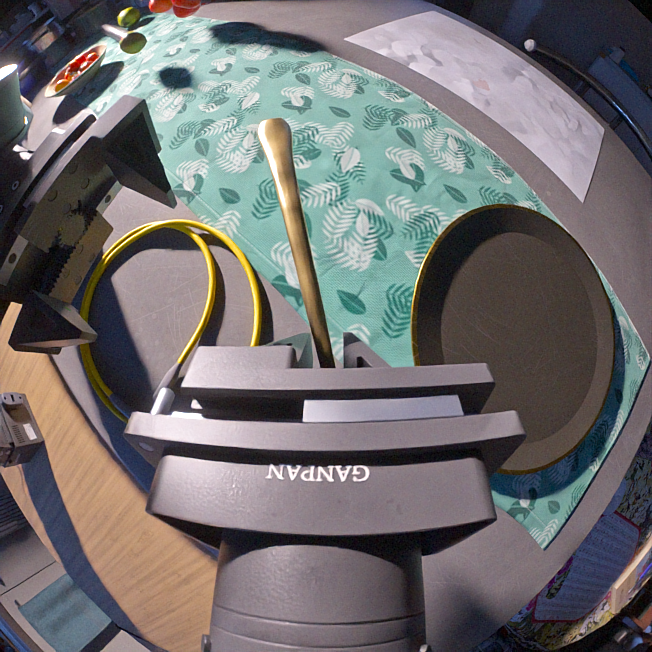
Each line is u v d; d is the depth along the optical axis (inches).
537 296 9.67
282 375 3.08
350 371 3.07
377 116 10.84
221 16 12.63
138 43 9.57
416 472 2.33
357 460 2.47
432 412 2.73
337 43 11.71
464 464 2.32
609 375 8.95
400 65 11.42
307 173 10.46
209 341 9.79
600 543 13.53
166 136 10.88
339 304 9.87
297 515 2.11
